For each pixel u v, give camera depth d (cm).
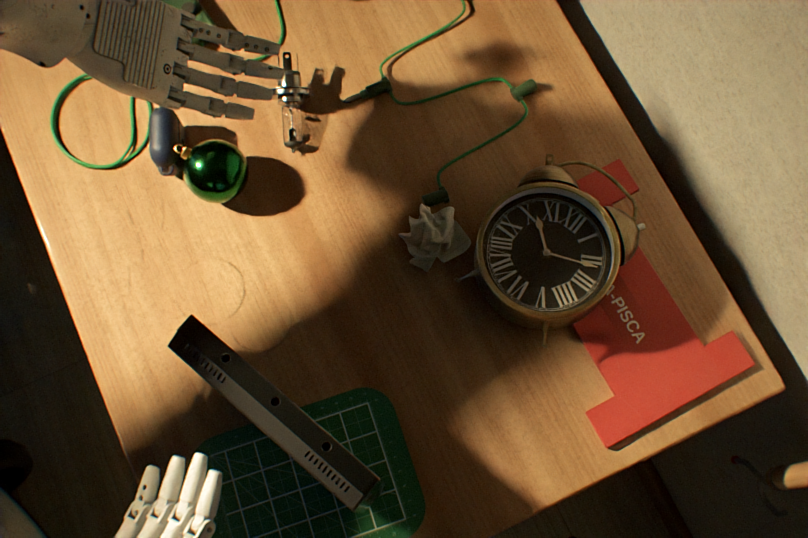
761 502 104.4
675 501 138.1
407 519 75.3
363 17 89.0
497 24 88.7
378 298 81.0
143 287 81.4
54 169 84.7
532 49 87.9
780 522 101.6
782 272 76.7
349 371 79.1
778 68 64.5
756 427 96.3
